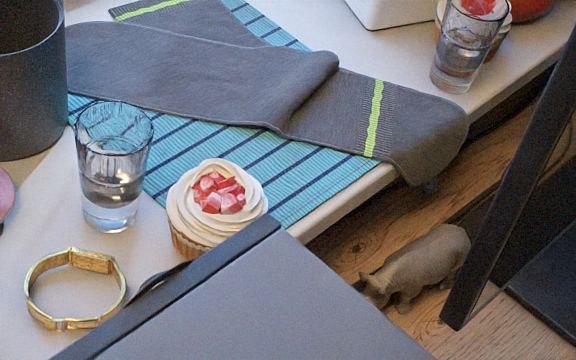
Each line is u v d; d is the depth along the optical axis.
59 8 0.661
